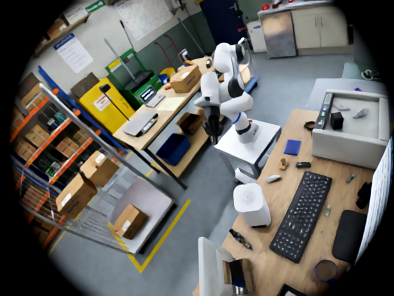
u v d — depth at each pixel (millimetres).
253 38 3523
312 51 2772
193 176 2159
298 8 2323
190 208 1874
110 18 2881
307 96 2216
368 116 726
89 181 1433
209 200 1840
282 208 811
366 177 712
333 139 741
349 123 755
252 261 715
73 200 1225
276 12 2586
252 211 636
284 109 2245
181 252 1586
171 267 1523
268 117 2276
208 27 4132
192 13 4041
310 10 2240
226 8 3491
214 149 2314
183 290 1344
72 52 2590
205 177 2067
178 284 1394
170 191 2158
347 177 758
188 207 1893
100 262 1862
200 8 3816
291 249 663
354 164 766
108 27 2904
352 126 738
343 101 850
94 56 2868
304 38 2634
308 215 718
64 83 2622
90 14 2437
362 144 658
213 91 768
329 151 811
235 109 1109
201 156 2332
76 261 2008
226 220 1618
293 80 2561
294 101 2261
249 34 3501
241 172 1710
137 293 1460
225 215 1656
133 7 3123
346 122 766
